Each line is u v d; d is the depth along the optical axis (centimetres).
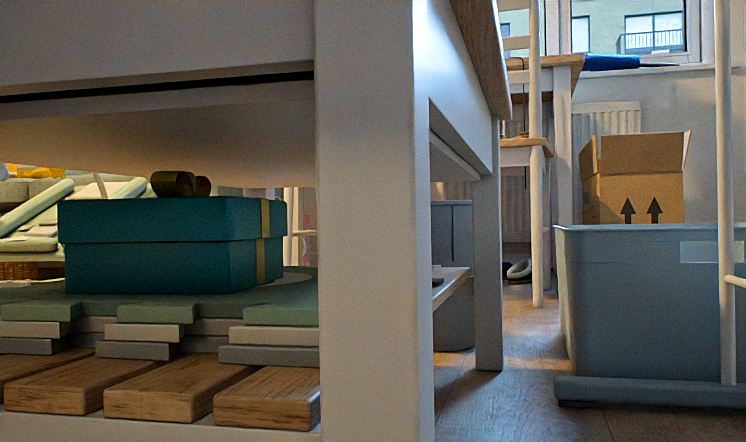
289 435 27.1
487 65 65.2
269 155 54.8
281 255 52.7
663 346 82.1
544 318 146.9
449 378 92.9
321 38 25.6
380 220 25.0
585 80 278.2
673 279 81.5
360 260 25.2
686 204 268.4
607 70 278.6
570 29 297.2
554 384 78.2
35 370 34.3
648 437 66.6
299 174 77.0
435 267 87.9
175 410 28.5
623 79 274.3
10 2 30.6
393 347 24.9
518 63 197.7
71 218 42.8
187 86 42.5
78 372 32.9
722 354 74.2
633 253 82.5
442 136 51.9
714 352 80.6
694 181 267.6
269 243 49.7
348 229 25.4
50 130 38.4
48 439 30.1
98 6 29.3
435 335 111.8
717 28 74.0
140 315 36.1
